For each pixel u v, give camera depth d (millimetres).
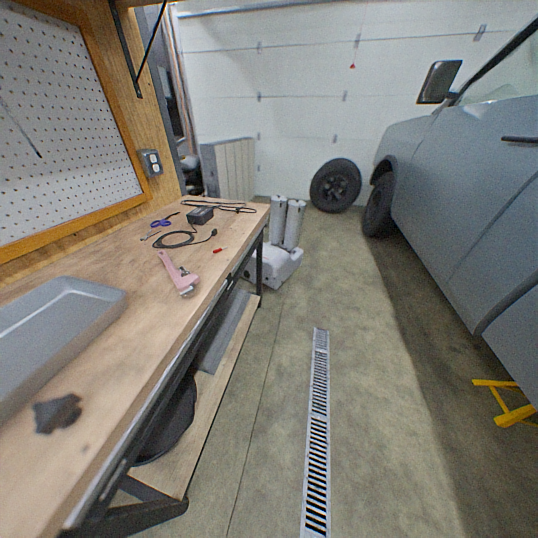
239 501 782
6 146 463
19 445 267
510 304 723
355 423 992
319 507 858
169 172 1014
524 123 767
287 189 3836
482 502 790
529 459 894
